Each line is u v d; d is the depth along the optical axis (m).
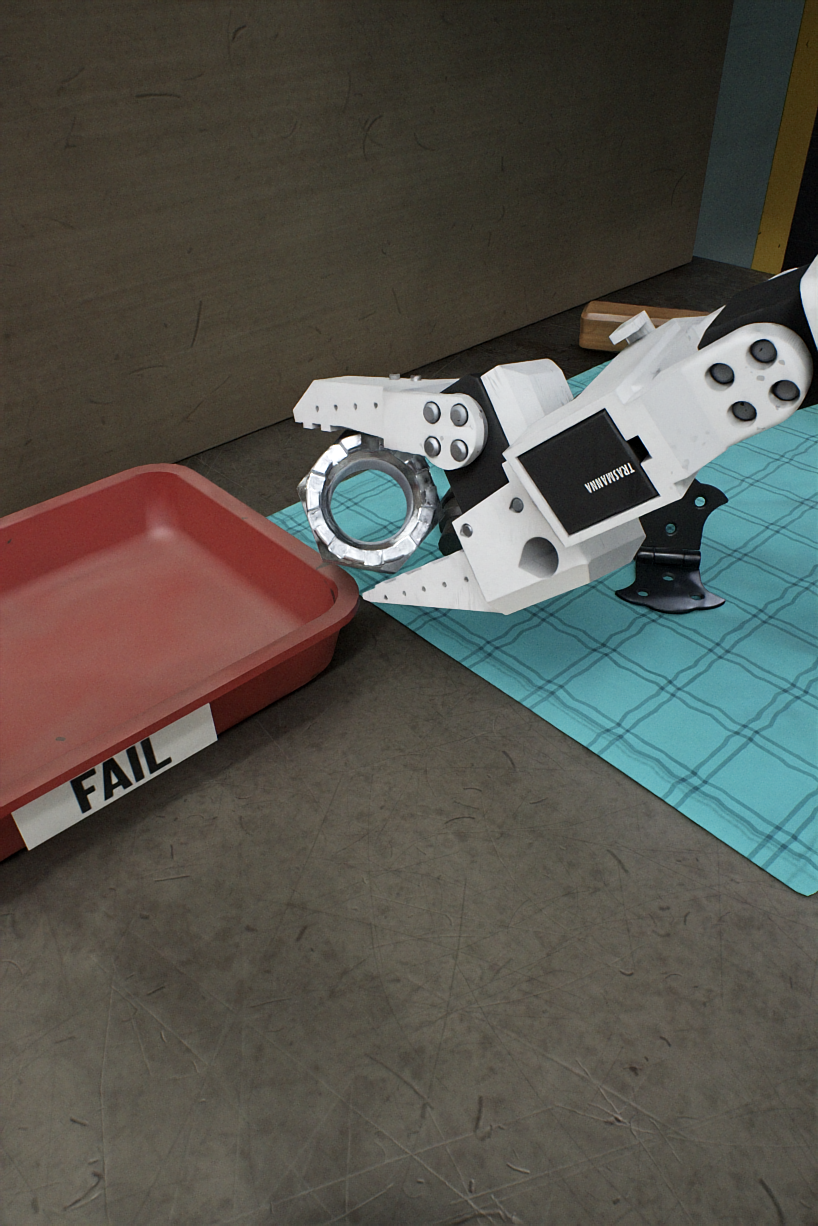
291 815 0.297
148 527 0.425
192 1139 0.219
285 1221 0.205
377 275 0.529
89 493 0.402
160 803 0.303
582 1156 0.213
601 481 0.217
